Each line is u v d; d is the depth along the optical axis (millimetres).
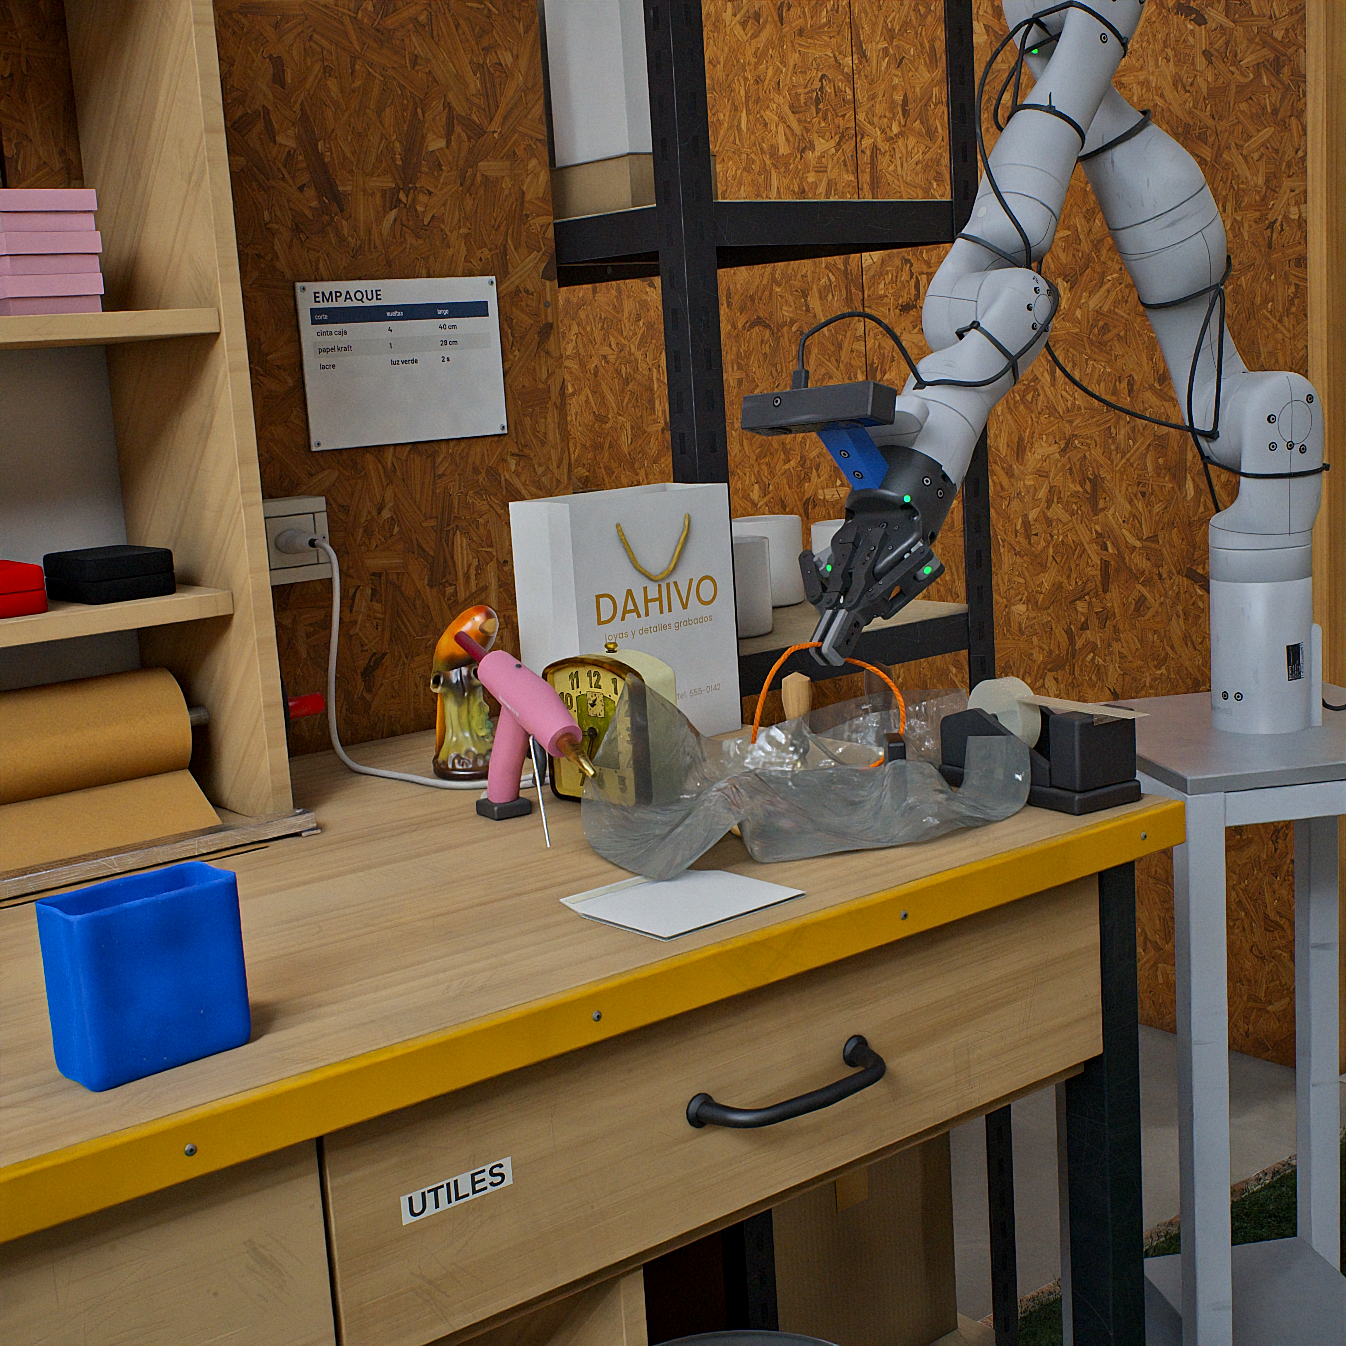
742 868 1245
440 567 1788
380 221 1714
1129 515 3228
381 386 1725
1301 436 1709
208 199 1368
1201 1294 1686
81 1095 921
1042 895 1305
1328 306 2871
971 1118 1311
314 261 1677
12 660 1531
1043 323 1485
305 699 1521
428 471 1770
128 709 1432
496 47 1773
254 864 1336
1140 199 1641
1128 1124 1391
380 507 1742
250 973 1093
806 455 3834
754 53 3770
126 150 1463
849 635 1384
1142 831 1319
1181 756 1684
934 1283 2161
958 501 3530
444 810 1461
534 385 1835
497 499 1821
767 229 1782
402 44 1712
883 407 1334
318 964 1101
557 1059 1056
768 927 1117
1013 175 1523
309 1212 966
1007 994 1292
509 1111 1039
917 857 1245
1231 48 2936
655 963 1065
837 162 3638
